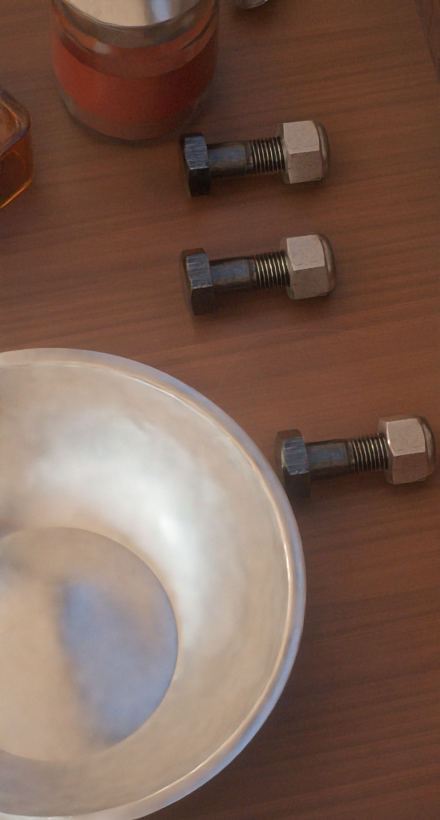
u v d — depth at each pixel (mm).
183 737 771
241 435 761
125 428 792
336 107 886
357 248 862
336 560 814
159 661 793
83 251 858
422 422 814
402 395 840
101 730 782
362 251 862
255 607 774
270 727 790
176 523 801
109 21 795
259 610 771
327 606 807
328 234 864
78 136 877
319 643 802
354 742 789
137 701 787
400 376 843
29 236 859
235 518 782
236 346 845
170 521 802
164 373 768
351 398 839
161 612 800
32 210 864
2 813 709
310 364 843
